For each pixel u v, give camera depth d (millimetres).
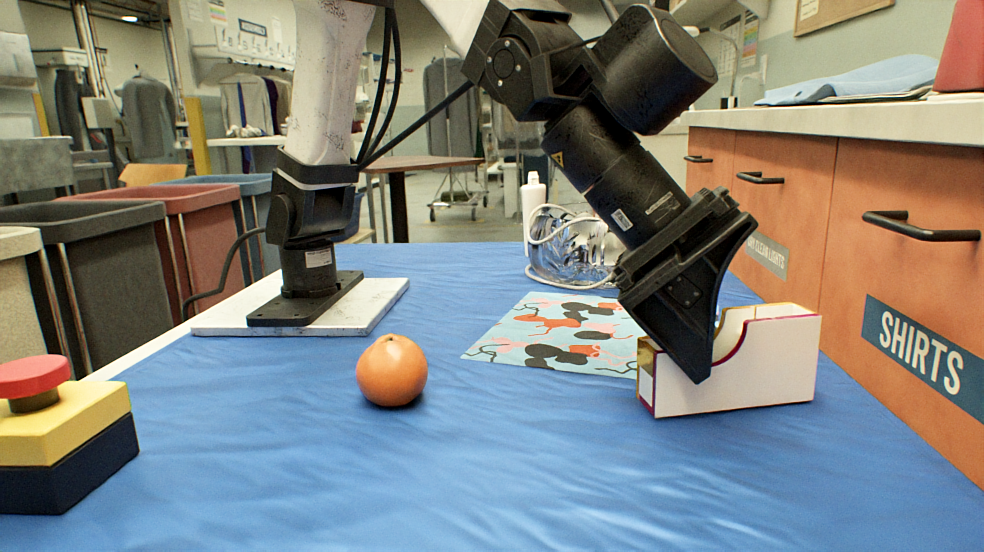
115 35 8555
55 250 1558
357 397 488
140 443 429
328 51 571
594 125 409
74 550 323
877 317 627
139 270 1824
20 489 349
